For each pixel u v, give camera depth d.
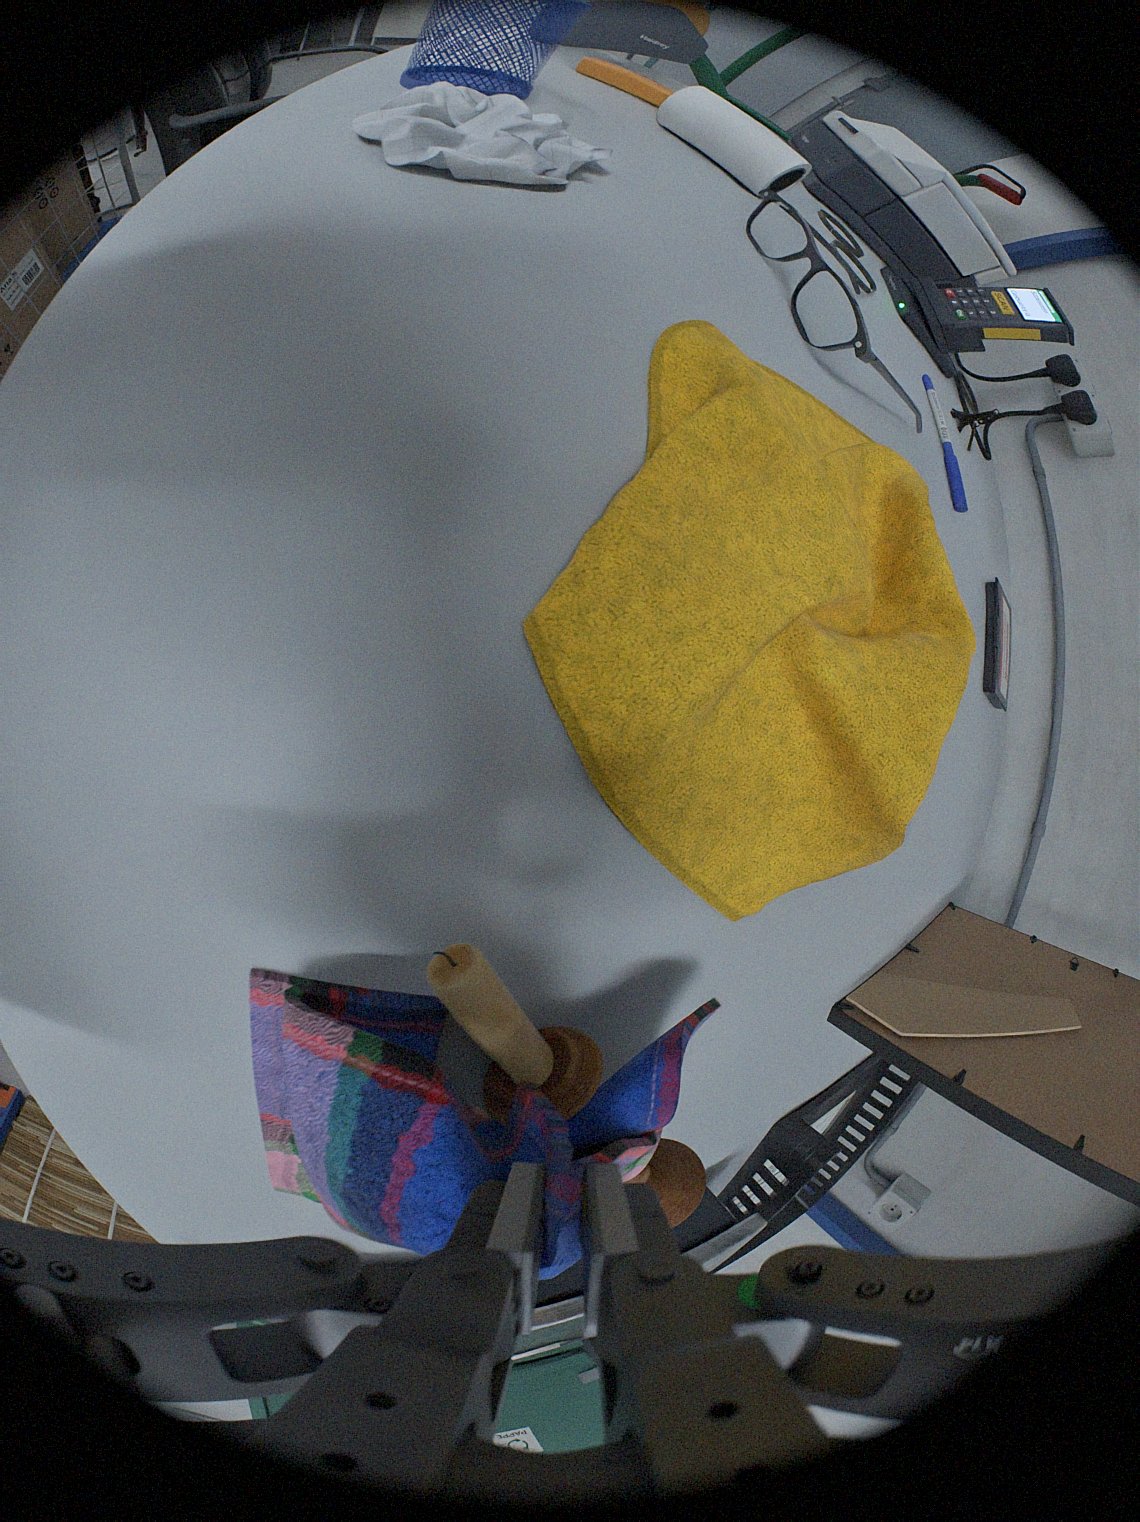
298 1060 0.079
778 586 0.124
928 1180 0.231
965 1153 0.209
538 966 0.131
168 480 0.071
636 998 0.150
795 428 0.111
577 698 0.116
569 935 0.133
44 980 0.067
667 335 0.103
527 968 0.129
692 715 0.125
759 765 0.148
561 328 0.099
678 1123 0.187
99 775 0.076
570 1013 0.139
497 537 0.106
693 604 0.118
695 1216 0.187
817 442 0.143
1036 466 0.229
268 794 0.095
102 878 0.078
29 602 0.058
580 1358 0.334
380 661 0.101
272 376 0.074
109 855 0.078
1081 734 0.237
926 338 0.190
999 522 0.290
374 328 0.081
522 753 0.117
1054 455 0.203
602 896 0.135
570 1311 0.106
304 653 0.093
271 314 0.068
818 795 0.153
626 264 0.100
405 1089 0.075
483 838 0.117
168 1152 0.085
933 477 0.199
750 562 0.126
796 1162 0.210
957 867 0.302
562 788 0.123
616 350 0.107
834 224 0.145
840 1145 0.338
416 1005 0.110
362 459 0.089
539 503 0.108
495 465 0.102
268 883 0.097
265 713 0.092
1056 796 0.265
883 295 0.174
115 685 0.075
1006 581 0.301
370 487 0.092
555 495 0.109
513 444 0.102
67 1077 0.067
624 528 0.105
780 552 0.127
